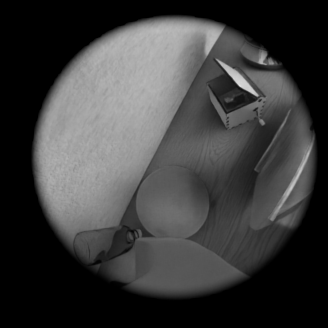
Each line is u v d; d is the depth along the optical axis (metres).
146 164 0.233
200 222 0.139
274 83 0.183
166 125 0.241
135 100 0.166
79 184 0.141
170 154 0.221
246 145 0.175
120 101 0.149
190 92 0.246
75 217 0.147
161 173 0.151
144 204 0.136
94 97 0.122
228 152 0.182
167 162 0.218
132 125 0.177
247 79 0.161
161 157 0.226
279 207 0.083
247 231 0.143
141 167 0.224
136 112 0.174
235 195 0.162
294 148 0.110
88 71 0.107
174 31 0.168
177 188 0.133
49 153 0.104
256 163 0.163
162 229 0.127
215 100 0.183
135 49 0.136
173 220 0.124
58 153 0.111
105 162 0.162
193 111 0.229
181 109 0.241
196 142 0.208
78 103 0.112
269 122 0.171
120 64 0.130
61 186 0.123
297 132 0.112
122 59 0.129
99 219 0.183
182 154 0.211
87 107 0.120
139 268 0.051
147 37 0.140
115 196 0.196
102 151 0.153
